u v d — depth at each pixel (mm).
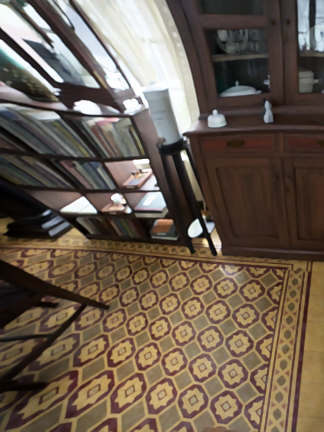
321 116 1256
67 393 1146
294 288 1706
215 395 1166
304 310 1590
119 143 1273
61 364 1238
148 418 1063
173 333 1404
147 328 1405
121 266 1755
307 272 1804
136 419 1060
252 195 1494
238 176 1399
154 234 1863
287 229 1670
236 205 1554
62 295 1212
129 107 1230
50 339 1179
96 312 1456
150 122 1281
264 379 1259
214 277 1741
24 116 1215
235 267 1814
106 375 1192
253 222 1653
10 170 1469
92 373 1200
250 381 1244
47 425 1076
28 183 1548
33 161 1422
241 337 1434
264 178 1406
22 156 1405
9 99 1134
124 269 1735
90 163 1383
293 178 1396
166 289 1637
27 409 1123
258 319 1530
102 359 1248
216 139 1223
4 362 1270
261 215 1606
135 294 1580
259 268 1816
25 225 1909
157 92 1045
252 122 1197
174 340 1371
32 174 1477
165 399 1123
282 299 1642
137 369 1218
